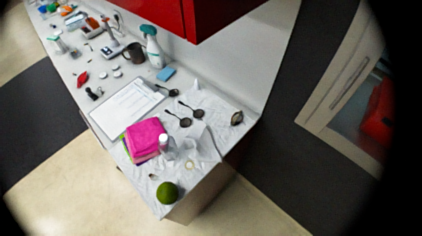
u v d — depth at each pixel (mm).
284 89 576
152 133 693
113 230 1275
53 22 1562
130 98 857
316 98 500
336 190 648
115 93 888
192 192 651
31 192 1486
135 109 813
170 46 954
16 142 1850
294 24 422
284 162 822
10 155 1748
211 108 778
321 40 398
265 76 595
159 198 523
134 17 1063
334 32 364
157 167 644
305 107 549
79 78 970
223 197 1359
